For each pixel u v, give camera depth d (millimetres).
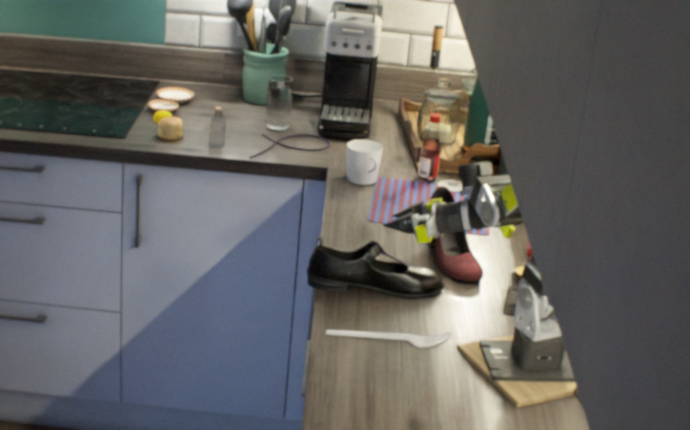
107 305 3018
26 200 2907
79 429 3251
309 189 2876
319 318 2102
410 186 2755
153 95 3244
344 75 3082
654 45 819
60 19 3328
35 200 2906
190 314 3021
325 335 2044
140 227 2928
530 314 1926
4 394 3214
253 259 2954
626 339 826
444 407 1855
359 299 2187
